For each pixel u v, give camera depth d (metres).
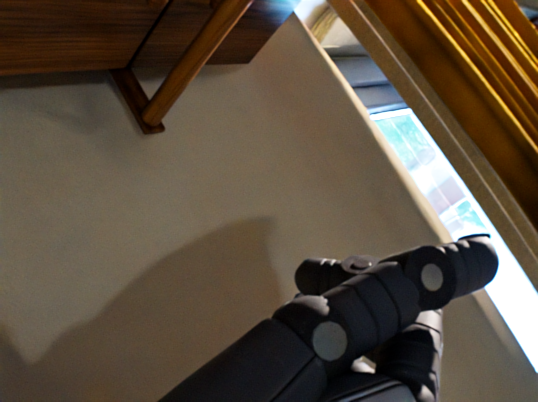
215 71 0.656
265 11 0.534
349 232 0.633
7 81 0.480
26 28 0.380
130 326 0.424
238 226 0.543
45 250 0.417
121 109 0.540
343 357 0.185
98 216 0.461
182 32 0.492
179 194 0.523
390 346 0.210
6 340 0.364
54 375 0.370
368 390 0.179
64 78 0.520
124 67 0.491
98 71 0.550
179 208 0.514
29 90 0.489
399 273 0.204
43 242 0.420
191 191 0.534
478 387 0.616
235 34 0.543
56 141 0.476
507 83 0.626
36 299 0.393
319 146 0.691
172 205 0.512
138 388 0.400
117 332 0.415
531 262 0.608
